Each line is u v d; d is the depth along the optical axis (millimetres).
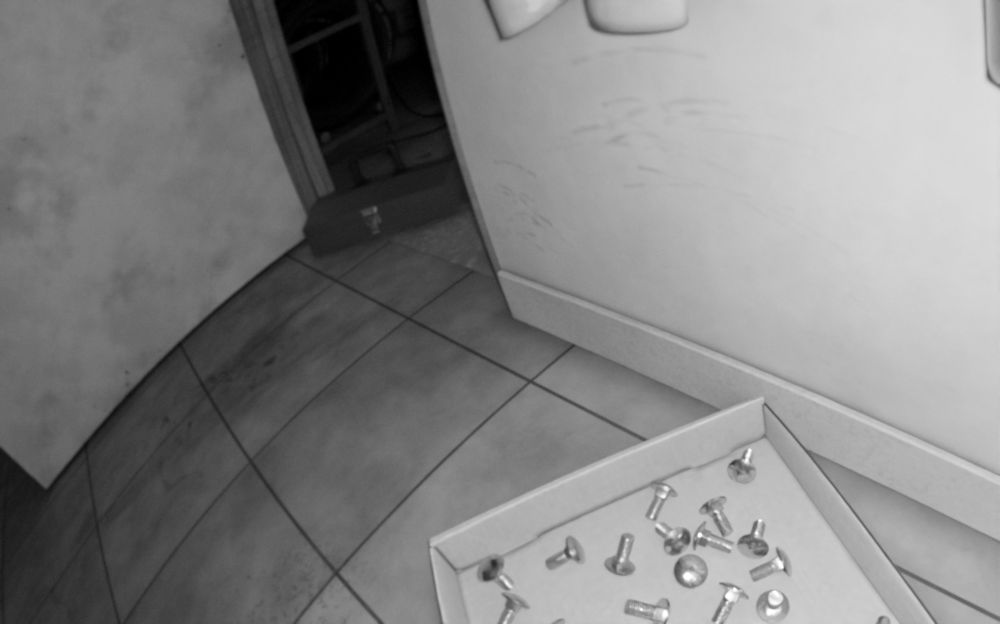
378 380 670
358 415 633
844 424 570
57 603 398
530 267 649
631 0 274
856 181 379
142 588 450
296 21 811
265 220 807
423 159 1146
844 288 458
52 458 498
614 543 550
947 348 453
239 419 623
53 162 300
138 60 347
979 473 527
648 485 588
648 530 561
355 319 751
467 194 985
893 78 308
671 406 659
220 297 790
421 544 535
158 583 460
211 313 795
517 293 690
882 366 503
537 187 532
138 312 606
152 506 522
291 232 884
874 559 523
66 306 437
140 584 453
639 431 635
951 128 318
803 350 536
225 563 492
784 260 465
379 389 660
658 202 478
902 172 357
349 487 568
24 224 297
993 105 294
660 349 628
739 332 560
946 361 463
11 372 363
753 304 522
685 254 513
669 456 577
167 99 443
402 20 1980
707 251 498
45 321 403
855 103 332
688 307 568
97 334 527
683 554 548
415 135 1250
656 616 491
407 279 811
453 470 591
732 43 330
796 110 354
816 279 465
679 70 363
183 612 447
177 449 584
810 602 530
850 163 370
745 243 470
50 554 437
